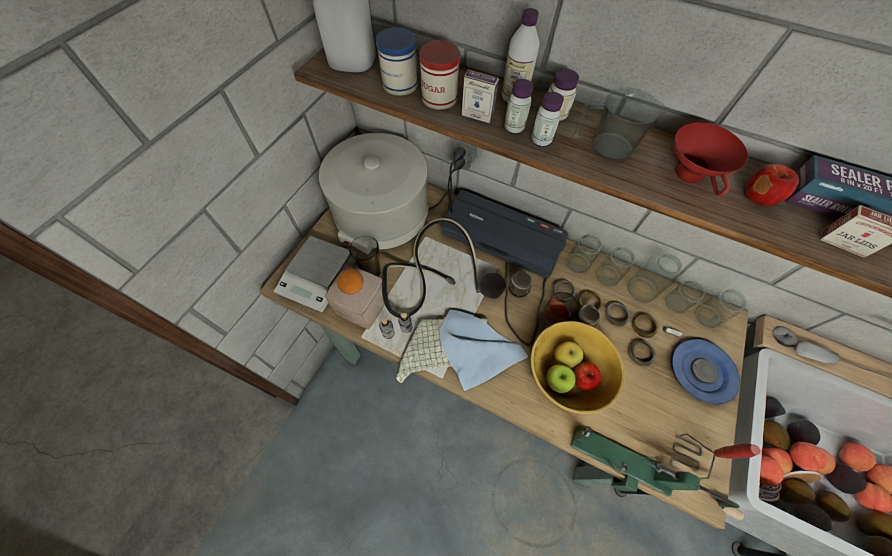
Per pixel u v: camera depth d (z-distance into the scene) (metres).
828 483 1.217
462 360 1.093
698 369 1.099
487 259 1.281
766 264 1.051
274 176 1.106
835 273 0.709
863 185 0.711
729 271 1.129
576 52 0.836
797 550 1.069
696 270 1.185
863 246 0.700
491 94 0.807
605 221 1.201
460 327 1.126
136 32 0.660
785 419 1.310
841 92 0.687
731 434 1.028
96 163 0.686
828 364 1.120
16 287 2.149
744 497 0.967
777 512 0.941
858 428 1.214
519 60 0.812
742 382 1.160
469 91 0.822
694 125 0.782
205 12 0.750
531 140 0.849
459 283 1.232
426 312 1.179
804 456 1.143
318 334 1.790
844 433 1.269
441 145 1.256
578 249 1.309
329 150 1.292
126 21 0.641
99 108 0.656
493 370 1.087
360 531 1.629
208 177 0.909
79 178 0.671
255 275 1.208
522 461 1.776
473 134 0.854
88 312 2.086
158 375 1.929
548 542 1.626
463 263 1.269
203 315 1.077
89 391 1.883
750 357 1.175
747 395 1.113
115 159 0.711
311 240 1.232
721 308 1.212
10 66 0.544
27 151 0.594
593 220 1.215
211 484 1.701
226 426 1.820
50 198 0.645
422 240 1.312
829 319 1.108
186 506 1.659
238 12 0.811
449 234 1.290
